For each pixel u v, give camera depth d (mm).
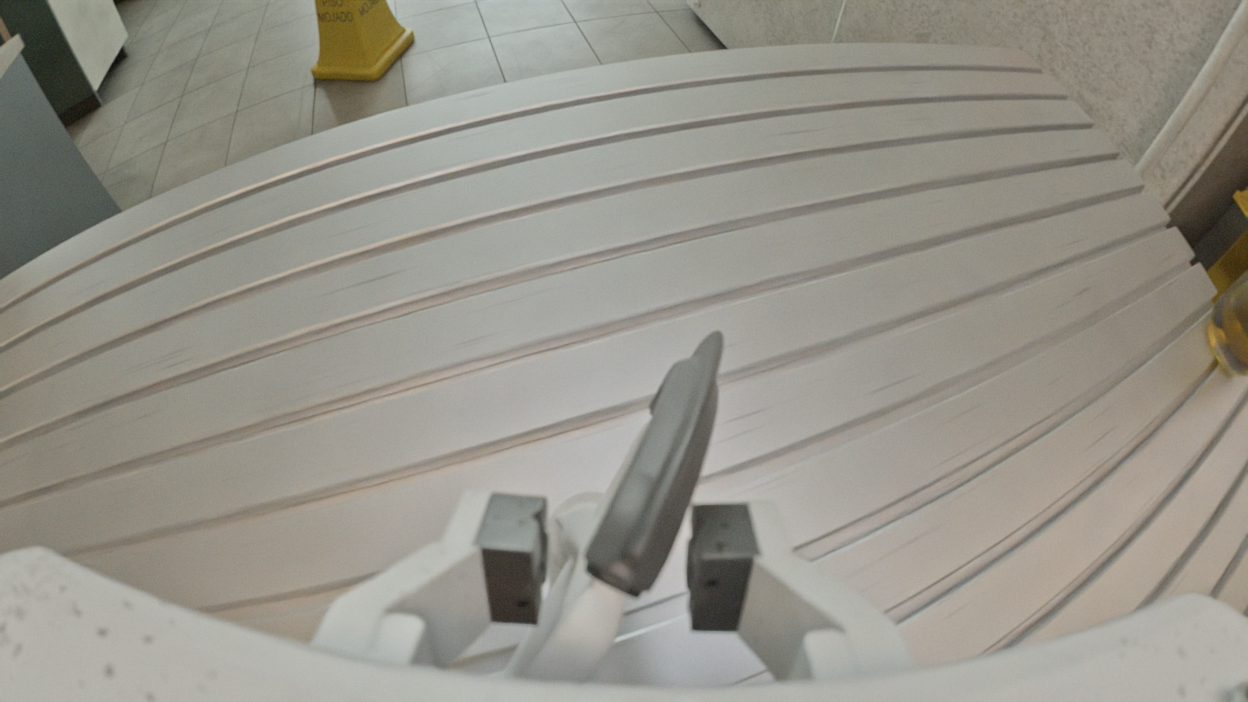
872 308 305
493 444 263
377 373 277
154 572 216
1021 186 370
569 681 77
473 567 84
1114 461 272
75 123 1824
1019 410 276
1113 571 227
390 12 1771
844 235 330
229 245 322
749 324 297
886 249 329
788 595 77
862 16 969
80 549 217
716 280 310
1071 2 521
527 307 298
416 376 279
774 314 301
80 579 51
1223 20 301
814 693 50
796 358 299
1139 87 474
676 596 232
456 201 333
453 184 340
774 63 419
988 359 292
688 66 409
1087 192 378
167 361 275
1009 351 295
